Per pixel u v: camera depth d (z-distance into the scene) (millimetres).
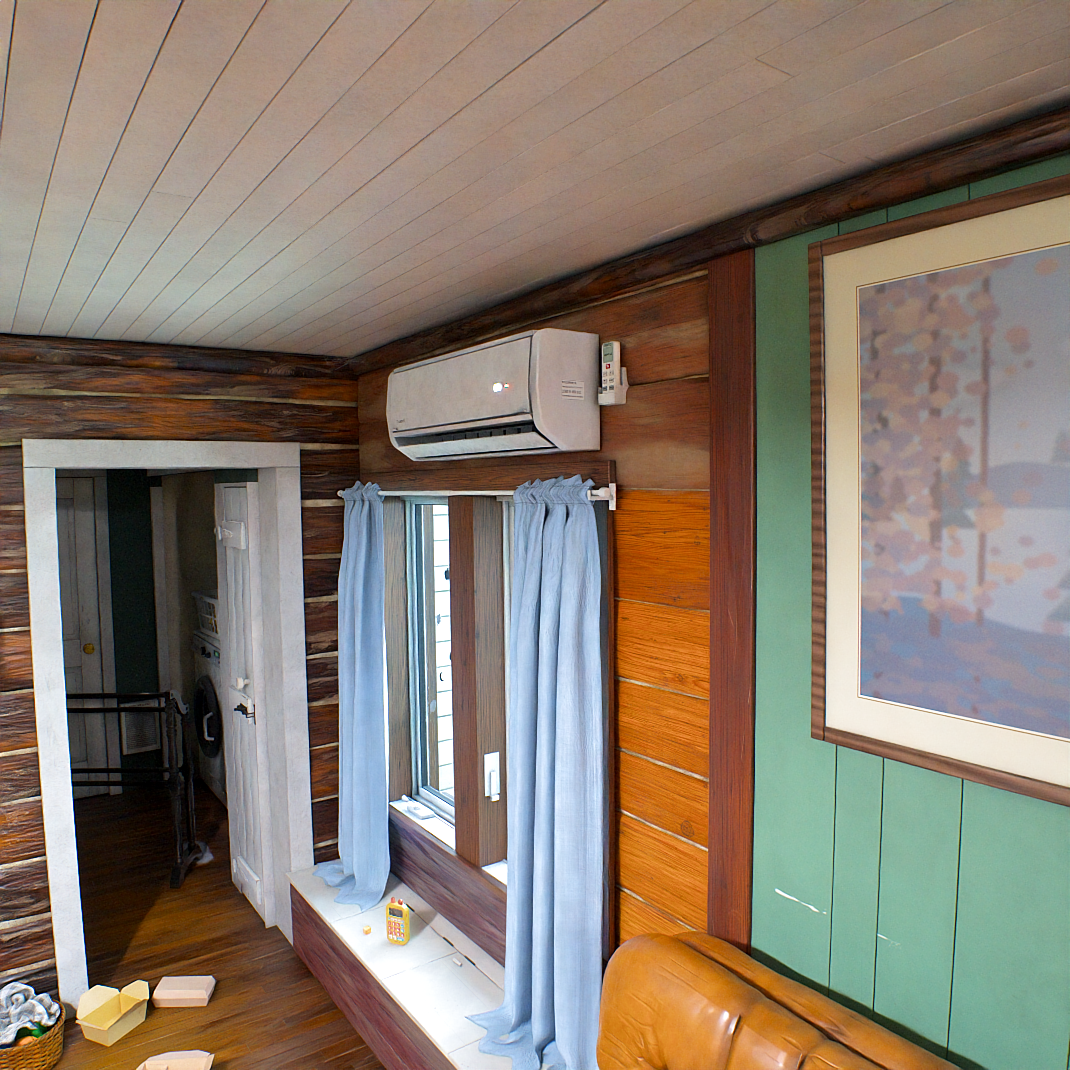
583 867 2047
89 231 1669
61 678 2732
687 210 1655
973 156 1253
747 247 1663
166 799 4870
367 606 3062
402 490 2980
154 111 1159
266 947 3261
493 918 2599
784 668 1660
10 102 1104
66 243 1737
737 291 1702
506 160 1389
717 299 1747
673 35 1003
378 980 2513
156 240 1749
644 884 2035
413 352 2851
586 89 1143
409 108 1188
